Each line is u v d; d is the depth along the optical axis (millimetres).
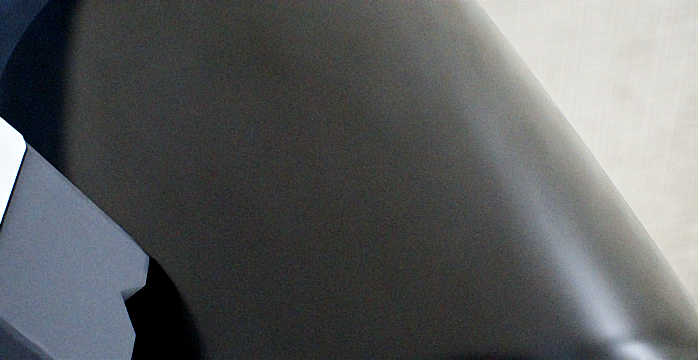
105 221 89
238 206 92
